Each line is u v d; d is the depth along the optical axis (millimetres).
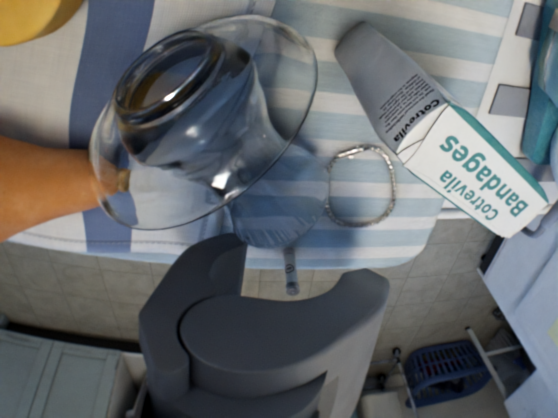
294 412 94
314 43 190
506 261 1476
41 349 1217
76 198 160
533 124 256
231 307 124
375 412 1553
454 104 100
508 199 118
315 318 129
